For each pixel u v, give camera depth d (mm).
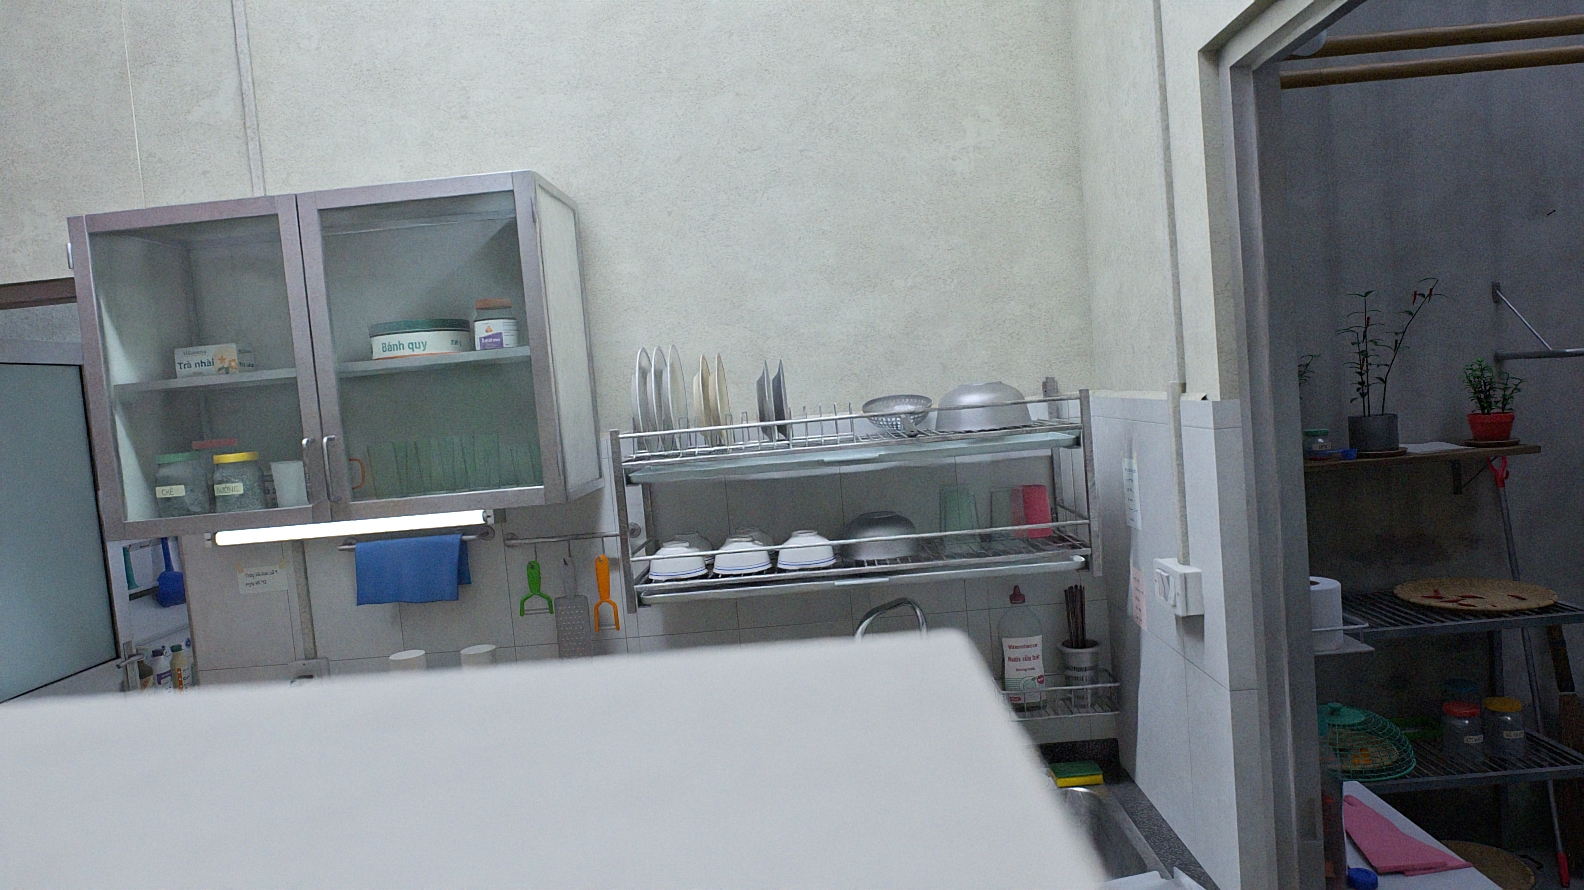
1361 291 3115
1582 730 3039
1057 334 2120
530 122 2127
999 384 1940
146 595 3523
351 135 2140
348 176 2145
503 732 215
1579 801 3031
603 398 2158
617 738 204
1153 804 1926
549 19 2112
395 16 2121
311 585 2191
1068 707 2092
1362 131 3085
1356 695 3194
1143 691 1931
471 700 241
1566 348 3106
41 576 2925
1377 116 3081
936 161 2106
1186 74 1485
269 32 2131
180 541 2236
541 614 2179
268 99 2140
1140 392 1825
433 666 2194
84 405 3153
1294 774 1451
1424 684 3185
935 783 168
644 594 1942
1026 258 2113
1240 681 1493
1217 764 1568
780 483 2146
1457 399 3127
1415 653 3180
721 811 164
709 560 2050
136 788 199
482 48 2120
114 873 159
